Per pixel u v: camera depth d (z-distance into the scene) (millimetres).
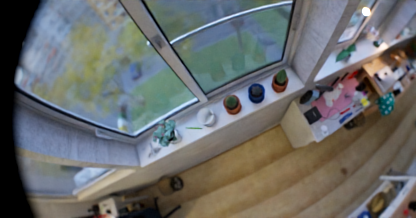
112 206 934
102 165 523
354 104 1186
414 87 2112
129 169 796
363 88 1126
